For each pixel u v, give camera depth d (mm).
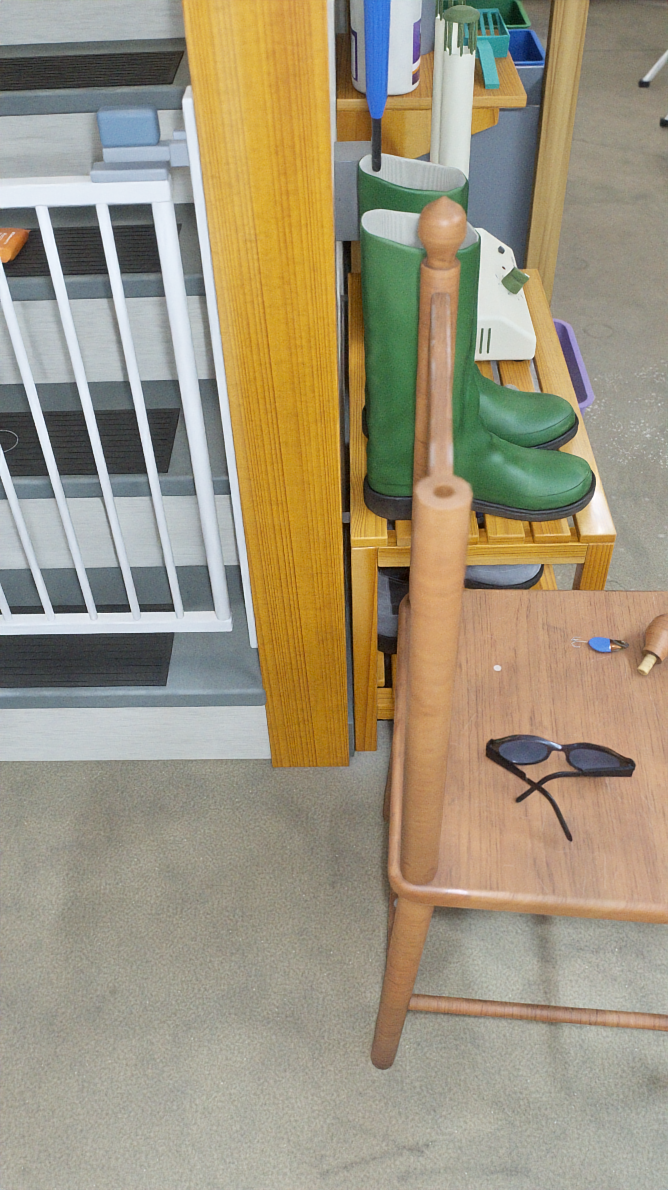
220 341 1081
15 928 1360
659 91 3619
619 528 1911
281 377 1051
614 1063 1213
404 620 1129
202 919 1364
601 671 1068
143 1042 1247
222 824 1470
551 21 1826
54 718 1485
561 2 1795
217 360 1097
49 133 1584
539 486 1237
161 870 1419
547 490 1238
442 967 1307
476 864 909
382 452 1202
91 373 1622
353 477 1332
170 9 1670
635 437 2115
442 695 711
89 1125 1178
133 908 1378
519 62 2163
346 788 1509
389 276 1032
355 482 1324
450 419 731
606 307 2505
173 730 1503
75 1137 1168
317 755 1516
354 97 1567
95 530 1542
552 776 935
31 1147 1161
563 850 917
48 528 1539
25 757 1553
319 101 856
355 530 1256
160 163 967
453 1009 1091
